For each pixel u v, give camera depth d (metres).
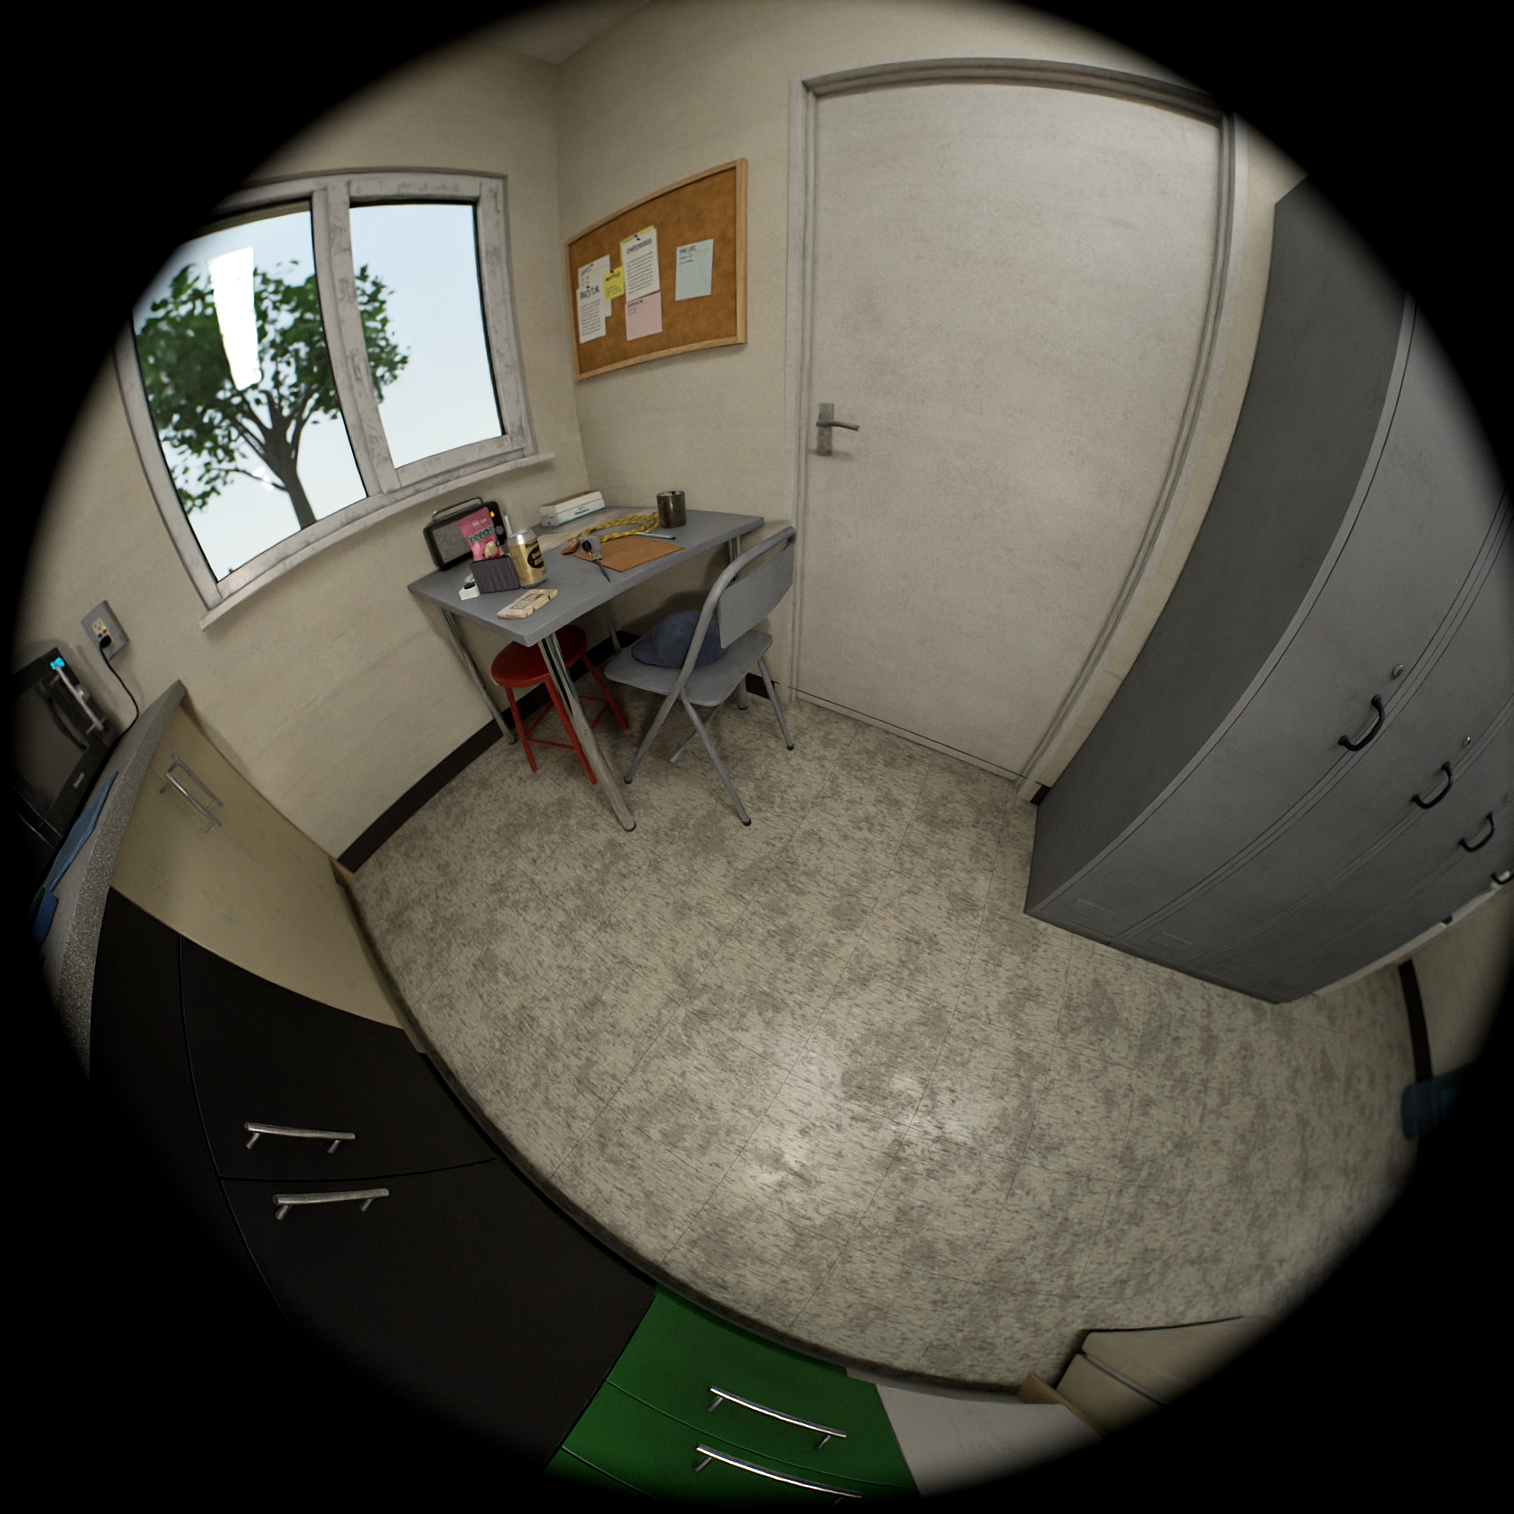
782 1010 0.804
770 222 0.482
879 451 0.862
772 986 0.846
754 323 0.702
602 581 0.724
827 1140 0.585
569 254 0.638
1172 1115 0.452
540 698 1.556
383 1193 0.142
